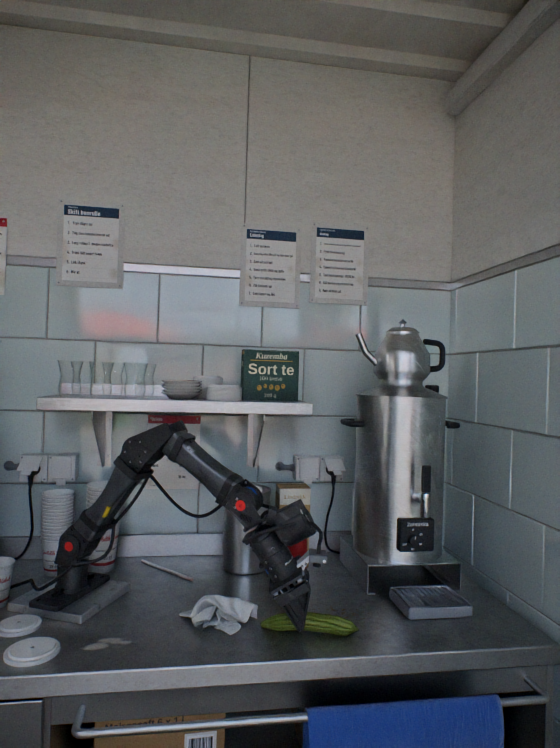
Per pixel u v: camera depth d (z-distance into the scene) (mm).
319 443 1585
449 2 1349
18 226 1452
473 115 1547
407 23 1401
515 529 1289
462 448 1551
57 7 1407
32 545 1432
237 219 1549
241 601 1137
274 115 1568
